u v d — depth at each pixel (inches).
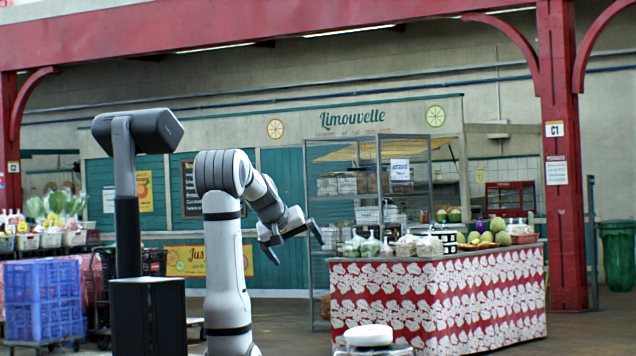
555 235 561.97
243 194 115.67
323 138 526.50
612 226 548.22
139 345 100.50
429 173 542.25
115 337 102.70
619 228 547.26
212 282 105.81
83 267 543.45
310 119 693.92
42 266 505.08
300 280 699.46
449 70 739.57
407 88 758.64
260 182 116.10
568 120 558.79
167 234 751.58
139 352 100.52
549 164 562.70
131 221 107.94
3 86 758.42
